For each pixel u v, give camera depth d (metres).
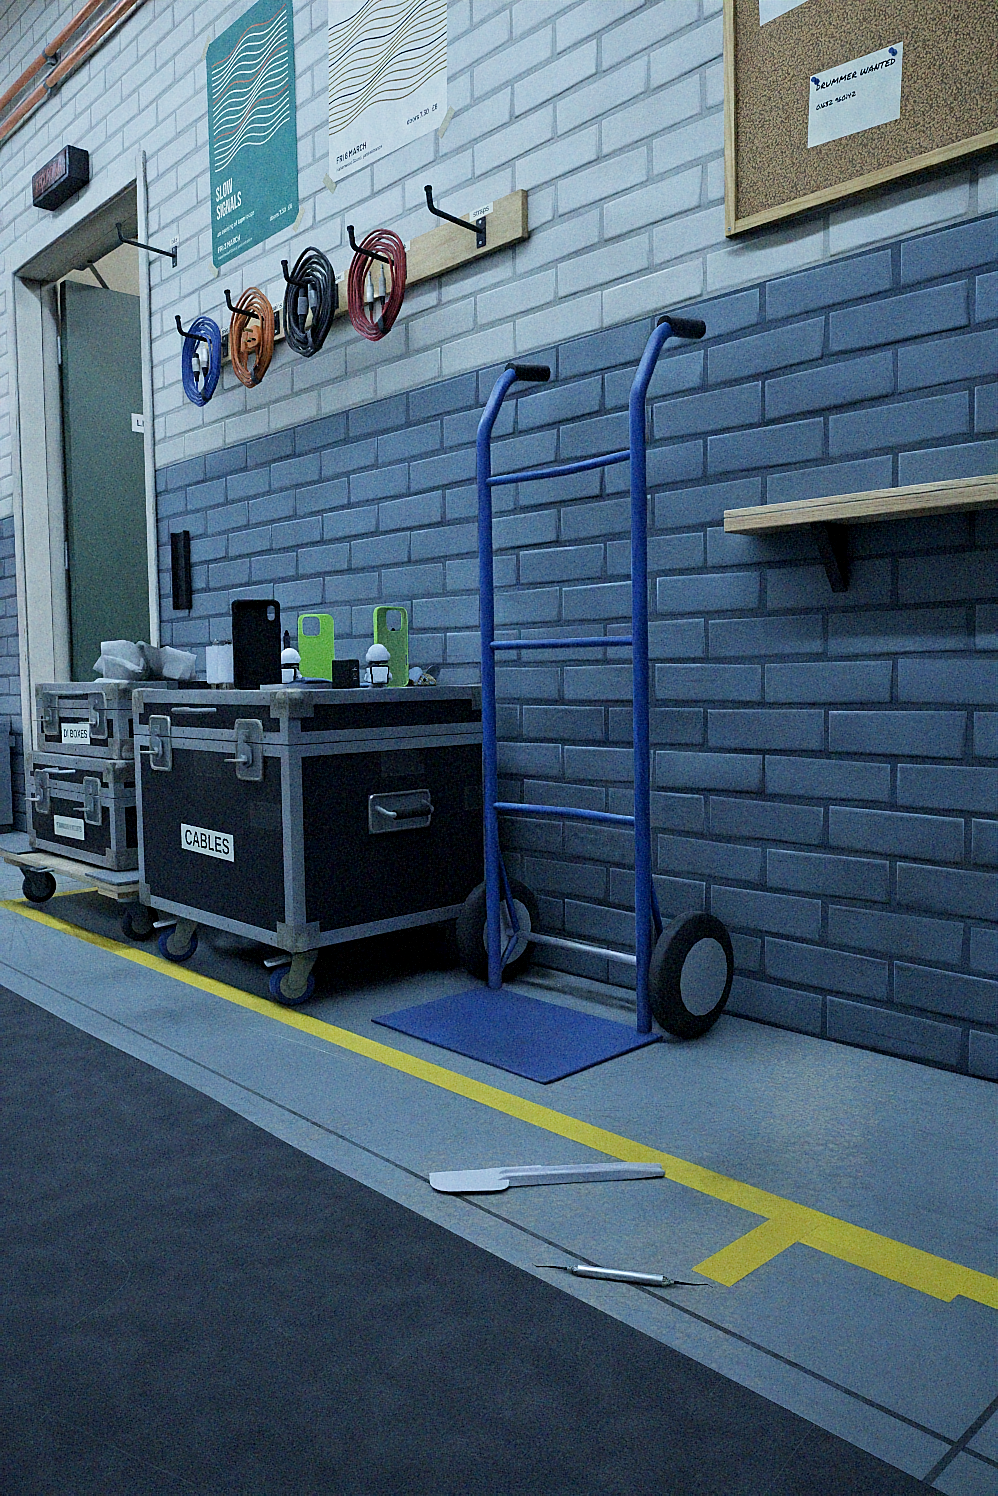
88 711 2.555
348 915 1.935
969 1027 1.566
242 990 2.054
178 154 3.060
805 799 1.739
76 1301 1.022
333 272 2.422
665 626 1.918
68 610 4.172
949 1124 1.403
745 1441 0.822
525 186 2.100
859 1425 0.845
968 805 1.548
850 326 1.634
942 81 1.500
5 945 2.423
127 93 3.264
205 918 2.078
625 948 2.030
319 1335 0.966
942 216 1.525
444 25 2.235
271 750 1.875
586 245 2.000
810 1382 0.898
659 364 1.895
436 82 2.262
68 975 2.173
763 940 1.811
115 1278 1.061
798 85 1.658
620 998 1.972
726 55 1.739
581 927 2.103
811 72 1.641
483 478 1.937
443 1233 1.140
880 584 1.626
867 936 1.673
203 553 3.074
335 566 2.621
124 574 4.241
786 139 1.679
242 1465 0.804
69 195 3.571
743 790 1.819
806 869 1.742
